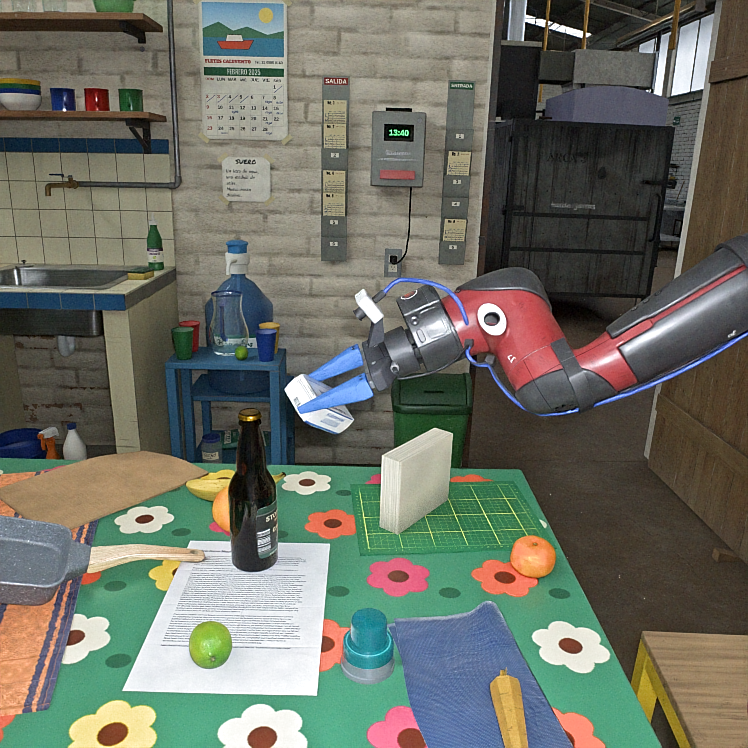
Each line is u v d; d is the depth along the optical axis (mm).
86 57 2392
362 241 2626
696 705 914
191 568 898
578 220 5612
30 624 770
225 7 2345
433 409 2546
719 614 1981
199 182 2546
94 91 2263
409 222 2536
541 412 769
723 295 664
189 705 668
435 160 2532
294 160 2523
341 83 2432
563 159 5450
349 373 2806
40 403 2826
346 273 2666
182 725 643
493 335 771
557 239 5661
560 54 6313
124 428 2239
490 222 6323
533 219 5603
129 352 2155
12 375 2719
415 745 630
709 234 2458
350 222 2602
